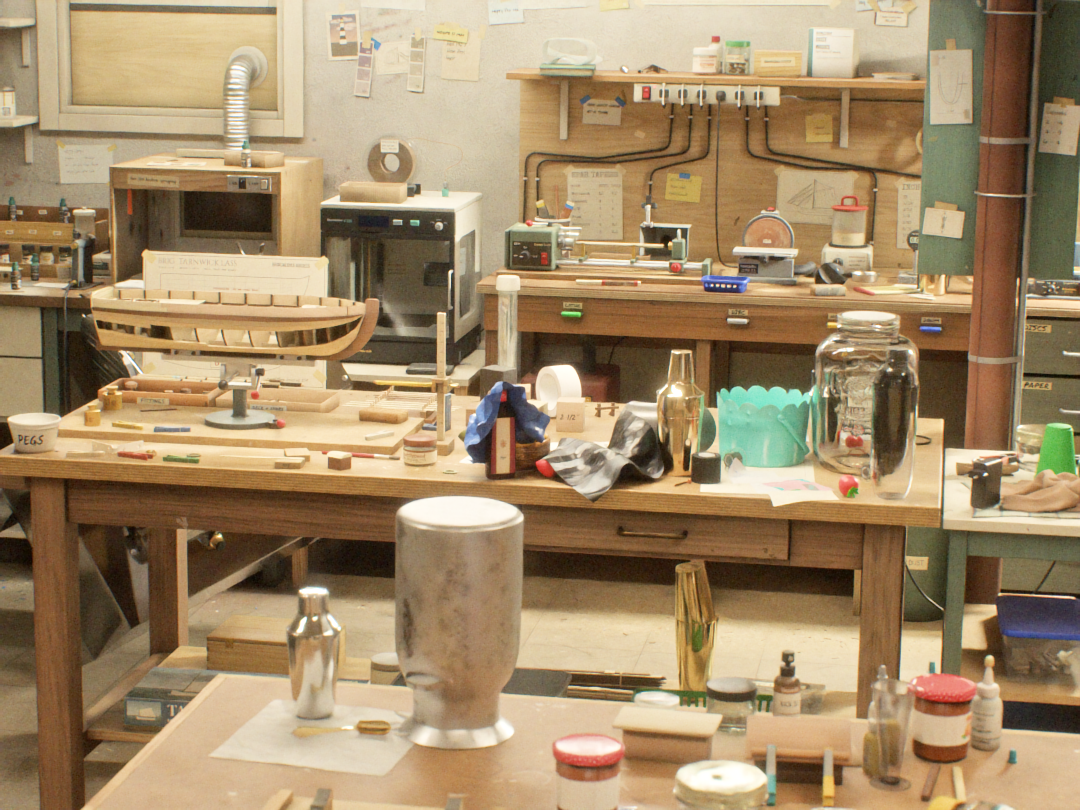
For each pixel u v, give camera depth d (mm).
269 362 4673
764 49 6611
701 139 6662
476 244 6666
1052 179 4796
